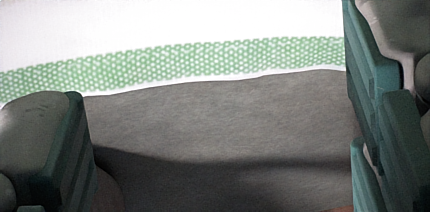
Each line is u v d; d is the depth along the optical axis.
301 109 0.518
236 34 0.391
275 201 0.622
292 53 0.398
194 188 0.584
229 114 0.509
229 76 0.400
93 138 0.508
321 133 0.547
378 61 0.174
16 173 0.182
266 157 0.563
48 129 0.192
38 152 0.186
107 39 0.384
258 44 0.395
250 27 0.390
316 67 0.406
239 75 0.400
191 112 0.501
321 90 0.503
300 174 0.592
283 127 0.533
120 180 0.558
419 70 0.169
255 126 0.526
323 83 0.497
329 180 0.607
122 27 0.383
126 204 0.589
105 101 0.477
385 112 0.166
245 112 0.510
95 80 0.390
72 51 0.384
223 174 0.573
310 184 0.608
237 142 0.539
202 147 0.538
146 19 0.382
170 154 0.539
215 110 0.503
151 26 0.384
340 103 0.519
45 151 0.187
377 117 0.176
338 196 0.632
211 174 0.571
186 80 0.400
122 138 0.513
